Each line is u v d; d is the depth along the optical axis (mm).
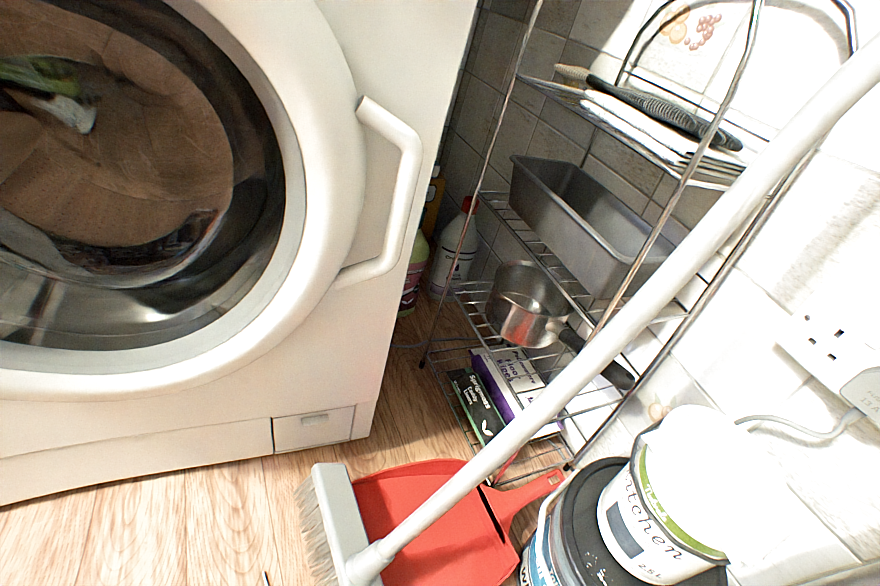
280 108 275
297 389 534
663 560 392
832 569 398
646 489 400
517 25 813
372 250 438
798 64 393
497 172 932
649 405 610
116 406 428
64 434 423
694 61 494
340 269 404
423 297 1036
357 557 458
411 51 318
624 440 656
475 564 580
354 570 452
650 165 578
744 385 475
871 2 347
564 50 704
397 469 641
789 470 428
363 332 513
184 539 501
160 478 550
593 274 465
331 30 267
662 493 379
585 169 695
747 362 471
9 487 445
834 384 363
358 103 304
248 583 485
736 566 305
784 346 403
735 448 393
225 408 504
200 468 580
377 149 365
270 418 557
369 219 411
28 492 462
